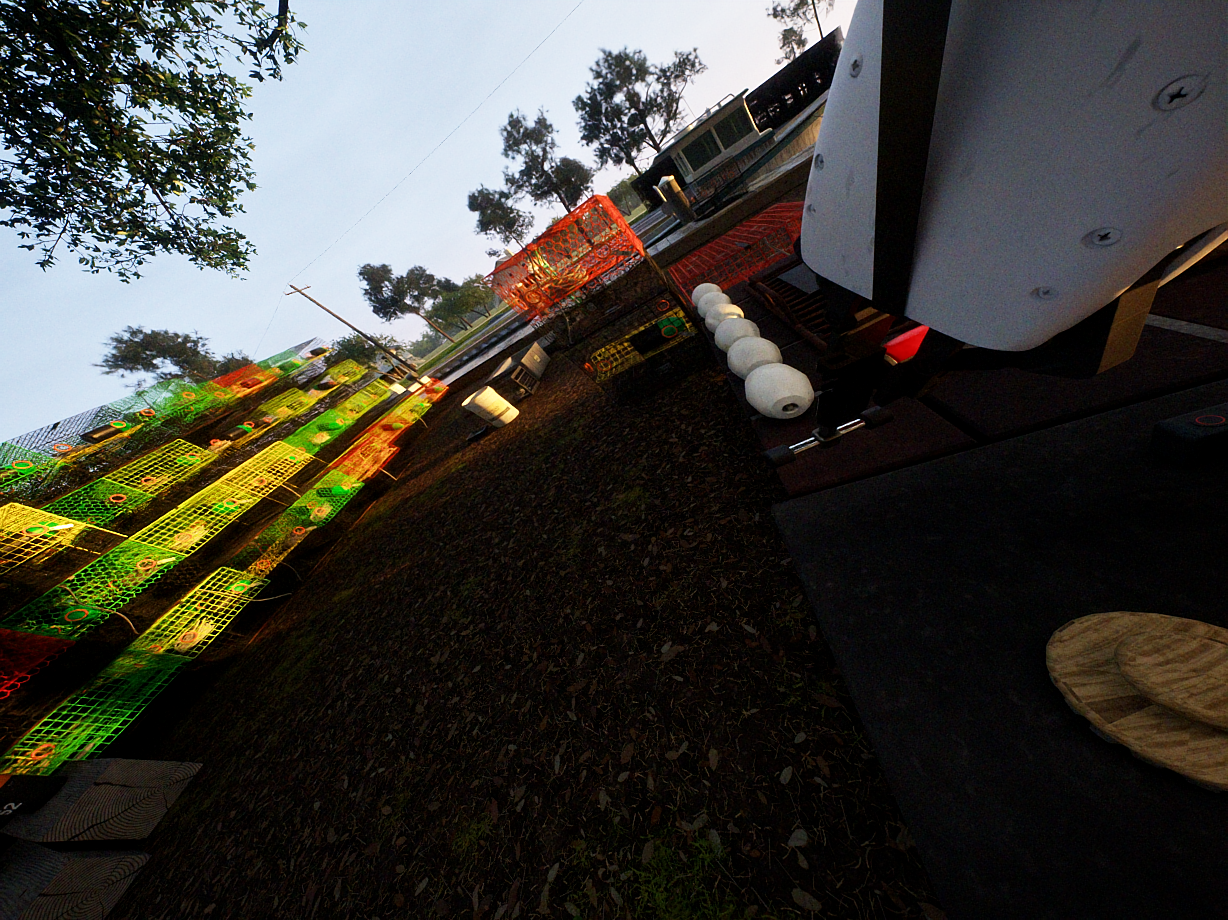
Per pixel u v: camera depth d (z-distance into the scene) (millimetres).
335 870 907
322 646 1873
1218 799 177
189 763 1594
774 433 553
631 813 679
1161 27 58
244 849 1117
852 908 480
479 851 767
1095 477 298
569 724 871
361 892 833
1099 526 274
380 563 2321
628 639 960
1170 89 61
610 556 1237
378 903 792
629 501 1414
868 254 128
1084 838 187
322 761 1228
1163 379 329
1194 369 322
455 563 1787
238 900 991
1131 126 67
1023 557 284
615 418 2081
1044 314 100
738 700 725
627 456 1684
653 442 1655
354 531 3246
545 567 1381
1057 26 64
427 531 2307
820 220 136
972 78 77
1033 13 65
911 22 70
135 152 2370
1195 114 62
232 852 1134
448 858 789
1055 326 103
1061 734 214
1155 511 264
